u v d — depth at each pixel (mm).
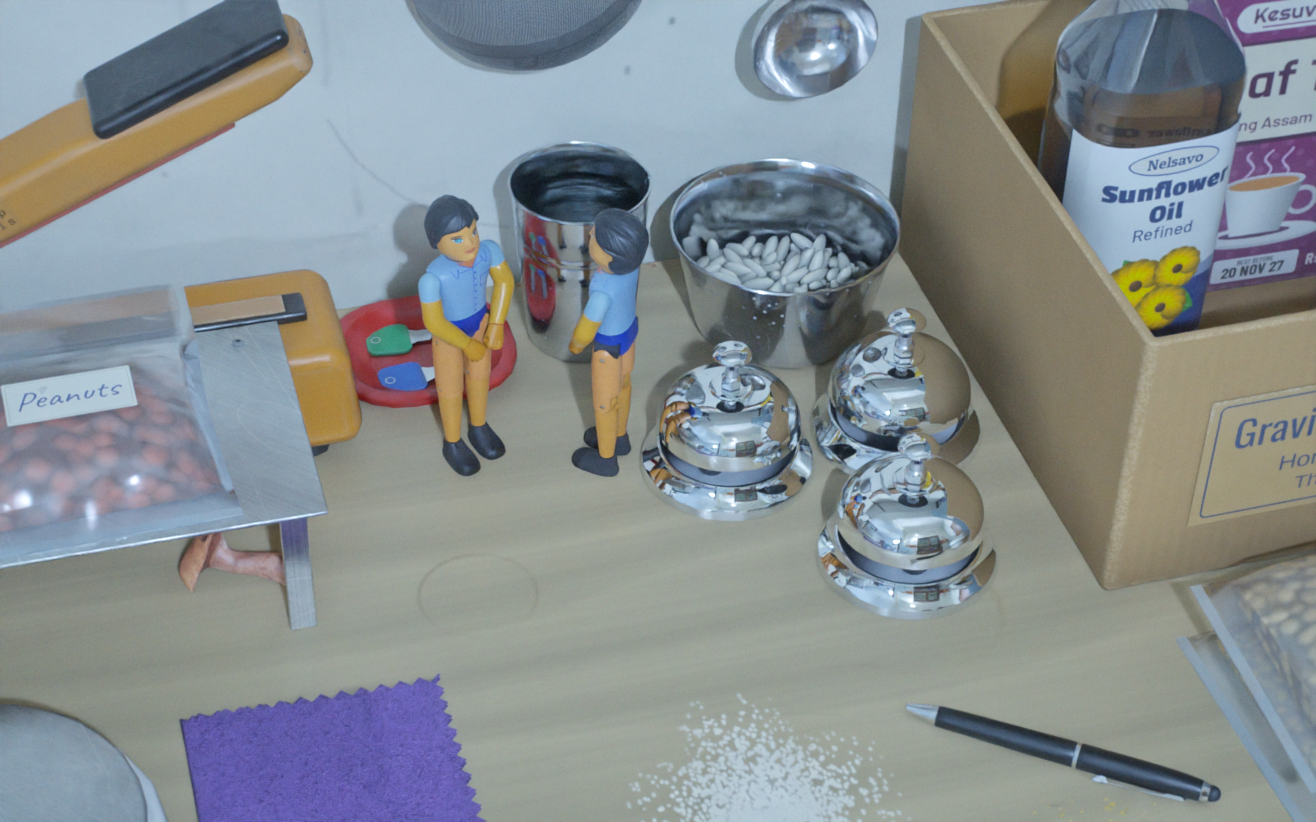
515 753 1137
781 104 1377
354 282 1378
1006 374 1289
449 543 1236
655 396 1320
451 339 1214
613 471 1271
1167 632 1200
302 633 1190
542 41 1240
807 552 1236
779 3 1278
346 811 1104
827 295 1292
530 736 1145
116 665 1173
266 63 1147
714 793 1122
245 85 1147
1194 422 1160
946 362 1271
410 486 1266
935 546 1187
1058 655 1188
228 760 1123
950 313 1351
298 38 1155
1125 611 1210
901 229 1327
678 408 1246
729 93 1363
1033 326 1244
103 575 1216
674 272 1398
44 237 1308
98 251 1322
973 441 1288
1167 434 1160
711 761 1136
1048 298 1220
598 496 1263
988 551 1225
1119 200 1212
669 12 1320
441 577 1219
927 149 1342
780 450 1244
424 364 1330
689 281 1325
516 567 1225
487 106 1328
